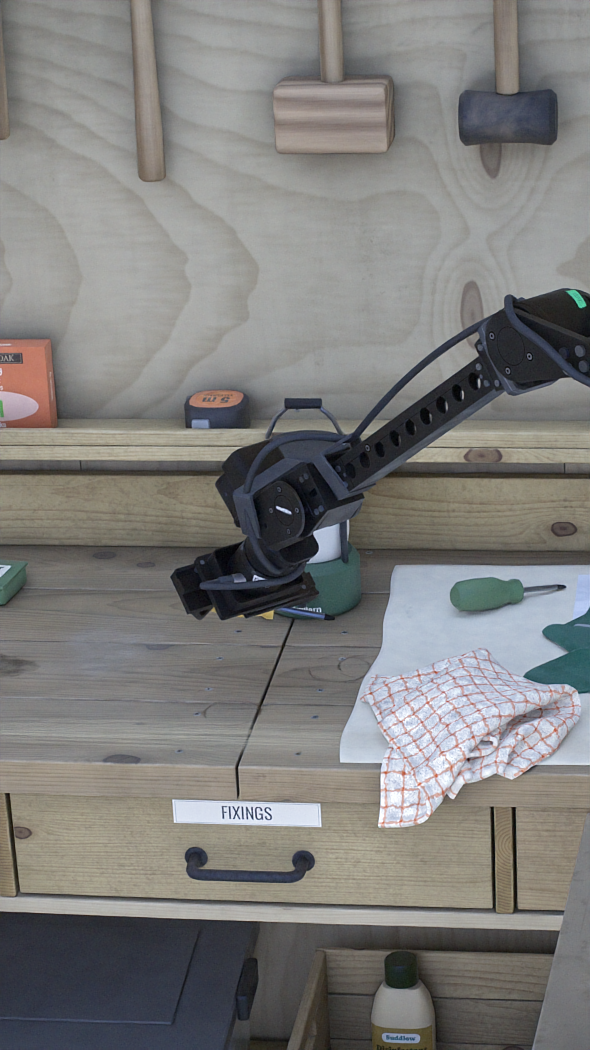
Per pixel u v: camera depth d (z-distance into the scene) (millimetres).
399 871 2687
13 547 3200
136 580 3085
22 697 2805
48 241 3064
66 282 3079
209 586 2671
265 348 3072
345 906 2715
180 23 2945
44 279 3081
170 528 3164
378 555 3119
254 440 3013
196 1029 2986
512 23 2841
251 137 2982
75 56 2977
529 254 2983
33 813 2727
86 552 3173
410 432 2484
